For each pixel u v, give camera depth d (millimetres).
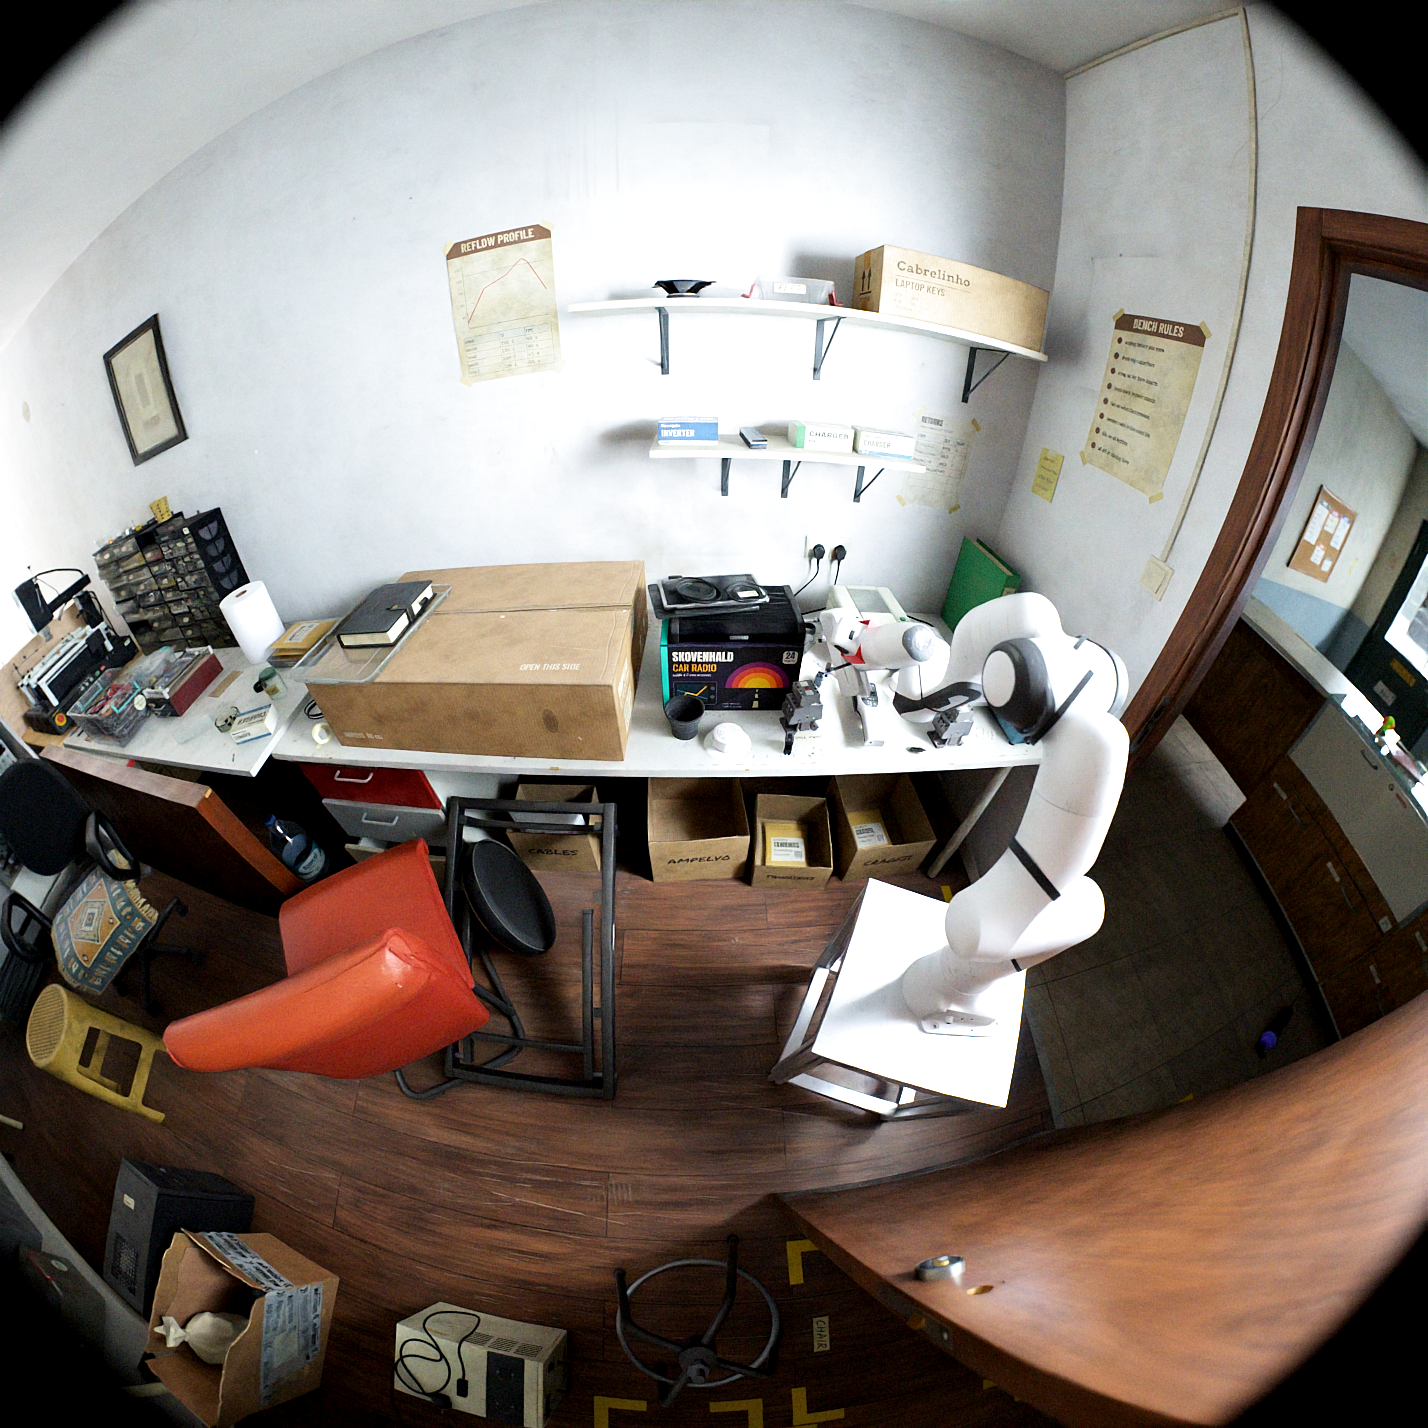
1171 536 696
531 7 356
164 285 618
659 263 917
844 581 1543
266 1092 838
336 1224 596
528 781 1935
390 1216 668
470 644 1024
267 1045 423
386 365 1024
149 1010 829
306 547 1380
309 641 1301
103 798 915
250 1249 366
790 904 1531
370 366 1017
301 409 1058
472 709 972
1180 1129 333
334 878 1037
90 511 1057
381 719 1003
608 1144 941
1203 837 1540
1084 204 598
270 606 1330
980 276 731
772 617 1079
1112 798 411
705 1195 837
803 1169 883
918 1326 163
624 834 1663
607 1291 610
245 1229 449
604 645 1014
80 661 1111
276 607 1533
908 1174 800
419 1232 654
